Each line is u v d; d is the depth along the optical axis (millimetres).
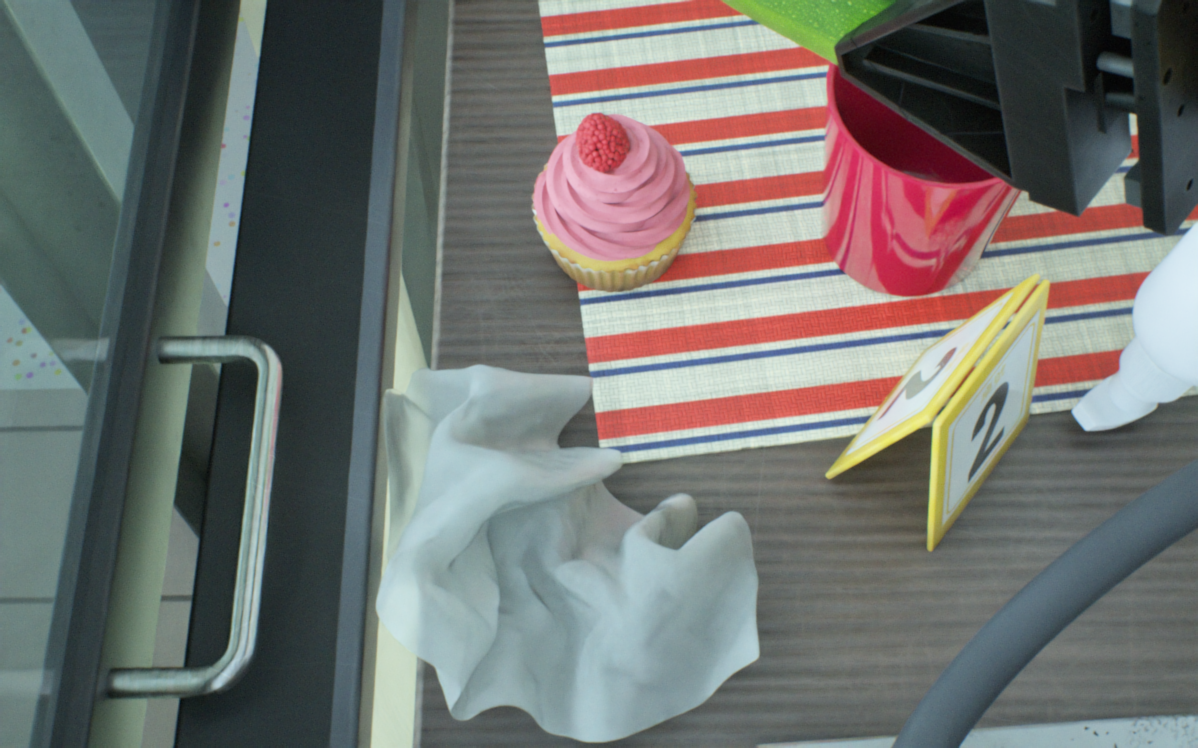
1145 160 318
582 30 638
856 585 521
